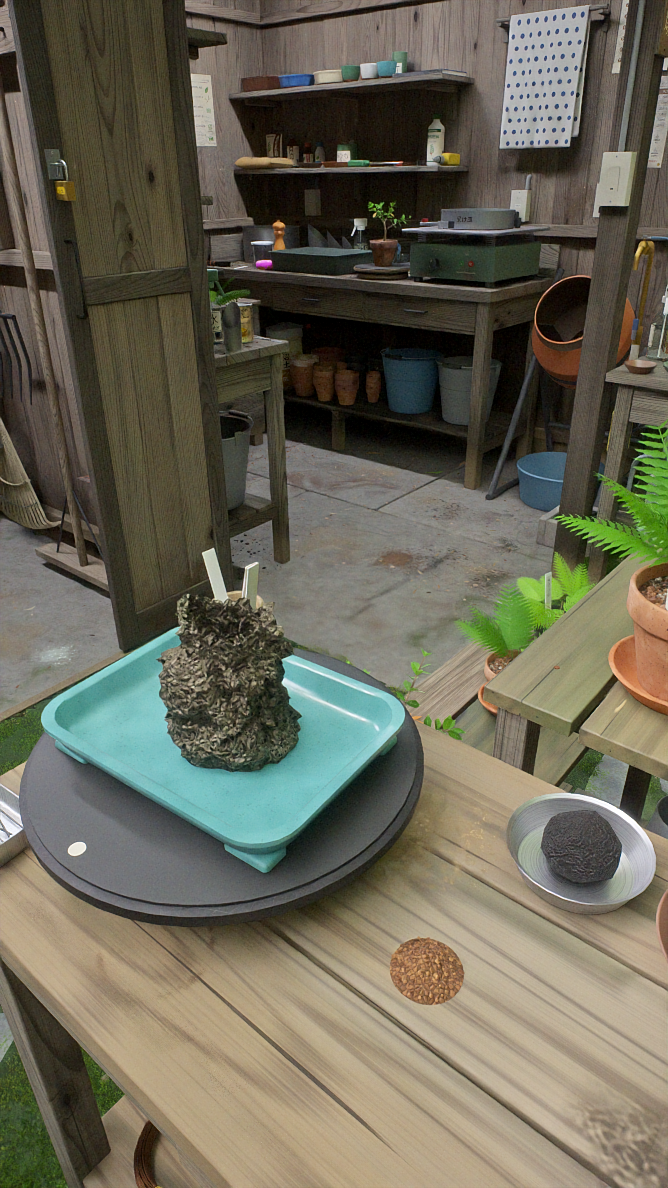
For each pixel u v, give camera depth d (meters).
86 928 0.543
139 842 0.529
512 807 0.644
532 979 0.506
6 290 2.466
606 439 3.466
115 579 2.086
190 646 0.552
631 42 1.799
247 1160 0.413
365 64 3.283
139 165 1.782
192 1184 0.852
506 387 3.687
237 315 2.249
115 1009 0.490
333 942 0.532
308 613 2.405
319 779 0.563
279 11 3.664
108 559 2.049
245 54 3.774
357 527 2.990
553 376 2.972
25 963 0.519
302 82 3.567
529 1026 0.478
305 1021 0.482
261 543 2.867
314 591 2.532
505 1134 0.423
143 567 2.162
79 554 2.539
